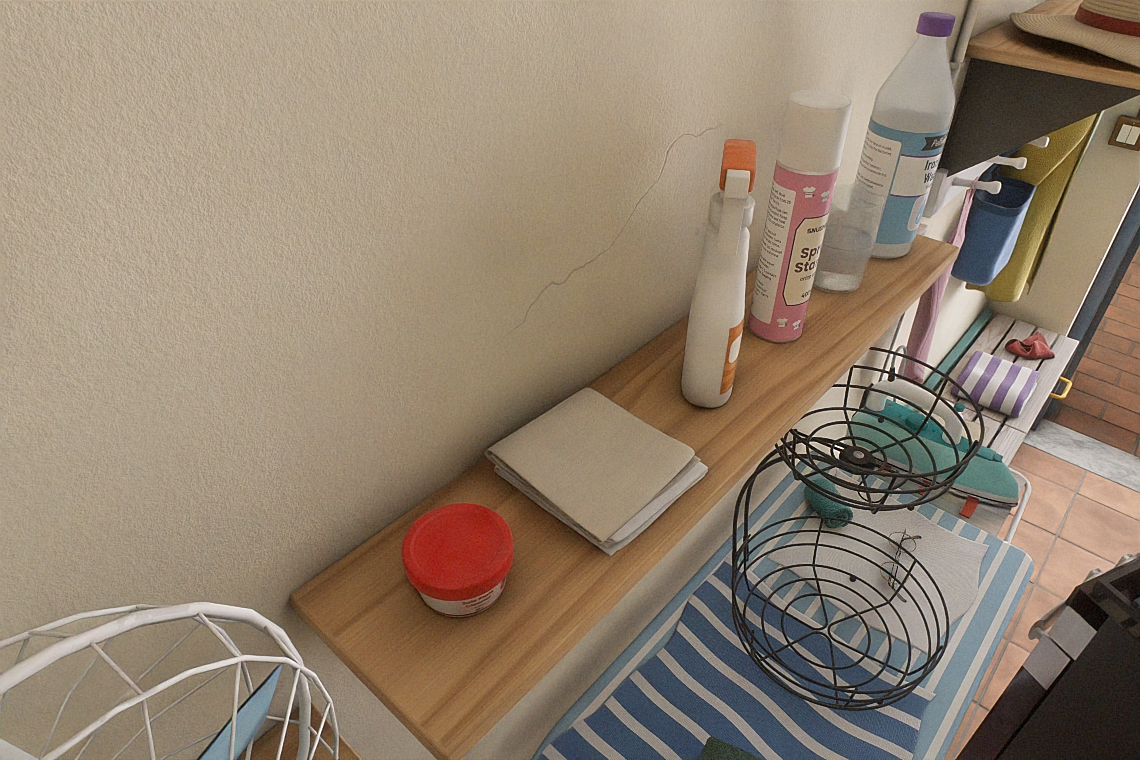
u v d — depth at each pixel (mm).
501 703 452
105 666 422
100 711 432
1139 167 2048
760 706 957
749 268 876
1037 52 1090
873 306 815
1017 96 1193
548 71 494
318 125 384
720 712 951
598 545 546
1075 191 2183
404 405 524
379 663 470
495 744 896
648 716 947
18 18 272
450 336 530
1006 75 1190
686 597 1093
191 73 327
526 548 545
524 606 505
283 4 344
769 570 1132
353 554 540
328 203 409
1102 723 1073
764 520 1213
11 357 319
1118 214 2135
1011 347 2270
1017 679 1213
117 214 328
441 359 533
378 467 530
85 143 307
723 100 676
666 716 947
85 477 367
